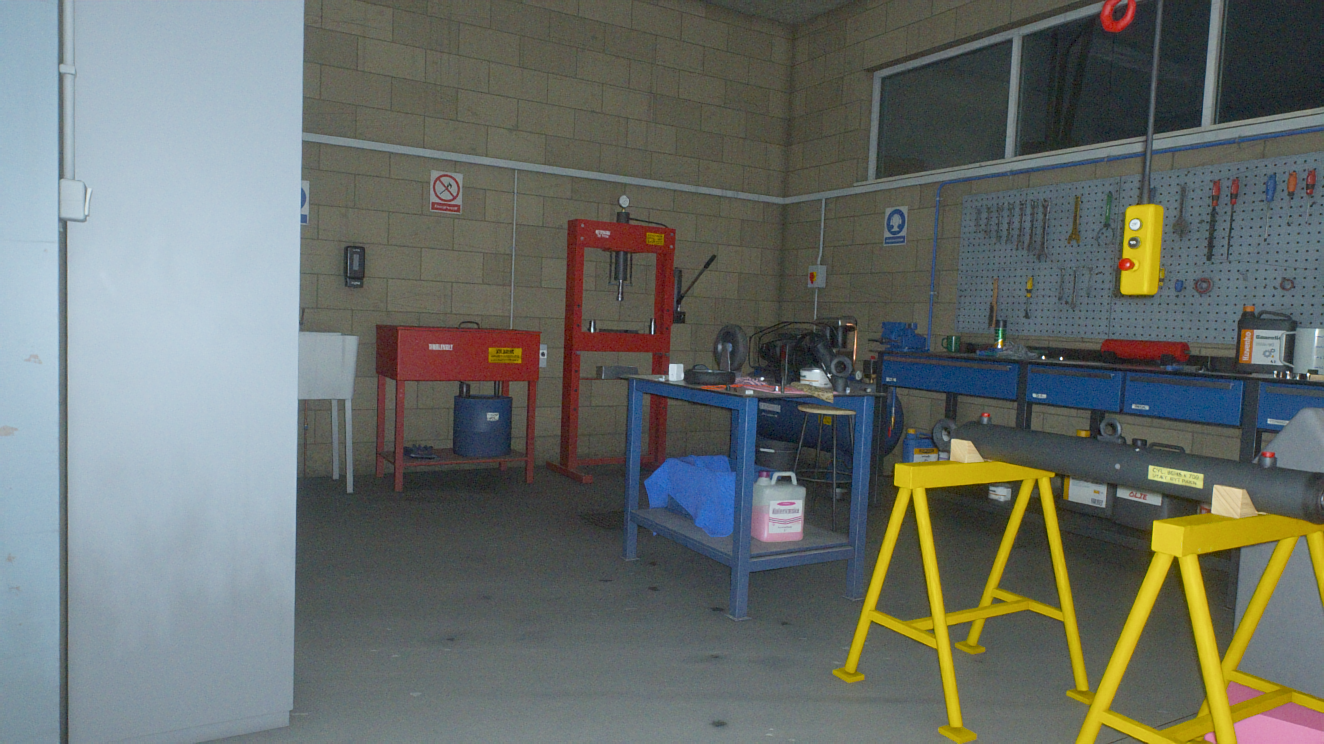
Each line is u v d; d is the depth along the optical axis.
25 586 1.560
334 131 5.086
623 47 5.979
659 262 5.891
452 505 4.577
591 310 6.014
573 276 5.468
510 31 5.569
